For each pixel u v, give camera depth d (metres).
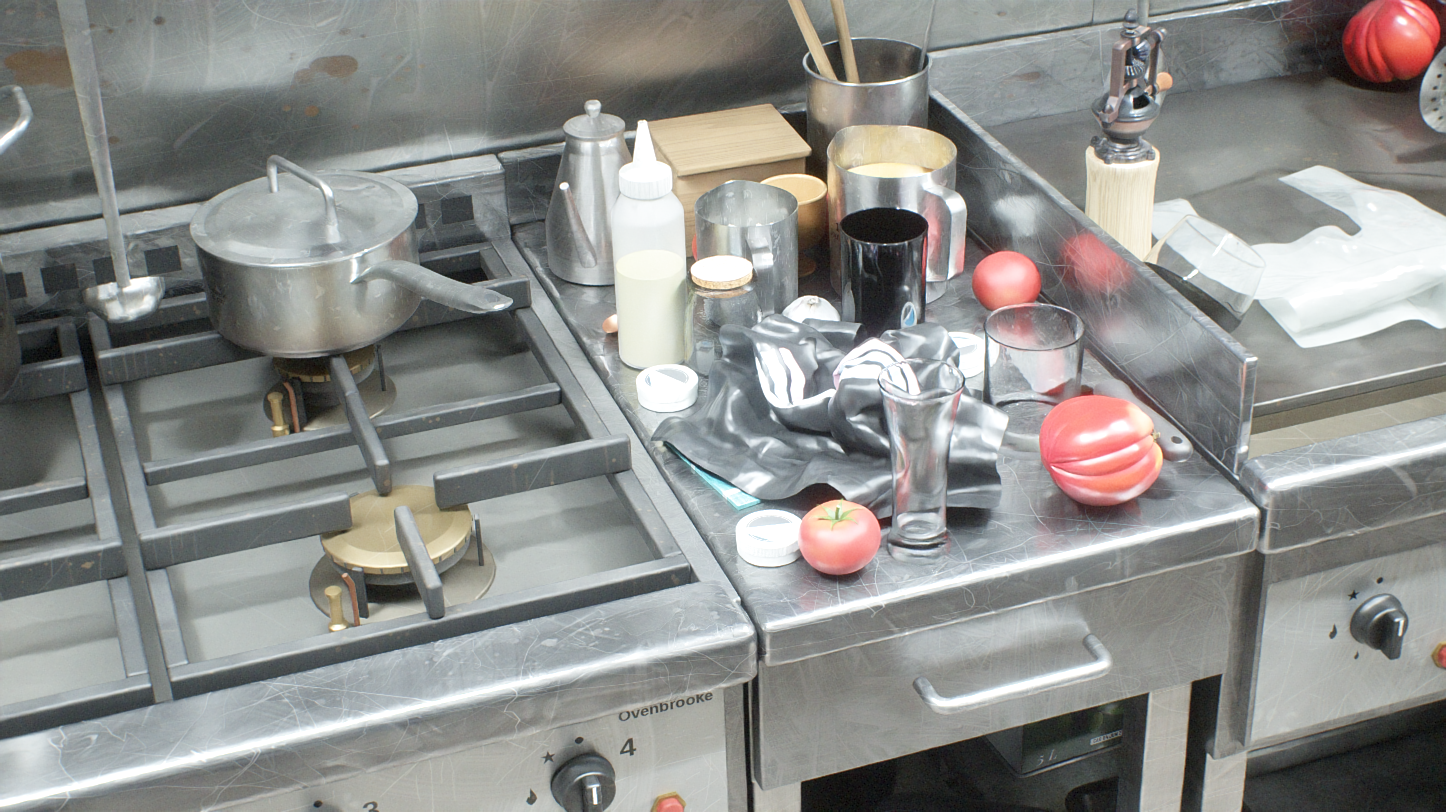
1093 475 1.604
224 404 1.926
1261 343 1.831
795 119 2.156
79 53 1.616
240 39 1.956
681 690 1.532
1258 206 2.059
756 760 1.629
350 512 1.638
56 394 1.834
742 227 1.853
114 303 1.710
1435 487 1.691
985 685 1.658
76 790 1.406
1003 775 2.389
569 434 1.864
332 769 1.462
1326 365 1.795
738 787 1.646
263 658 1.509
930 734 1.662
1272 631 1.741
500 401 1.808
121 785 1.414
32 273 1.944
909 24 2.177
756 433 1.730
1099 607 1.660
